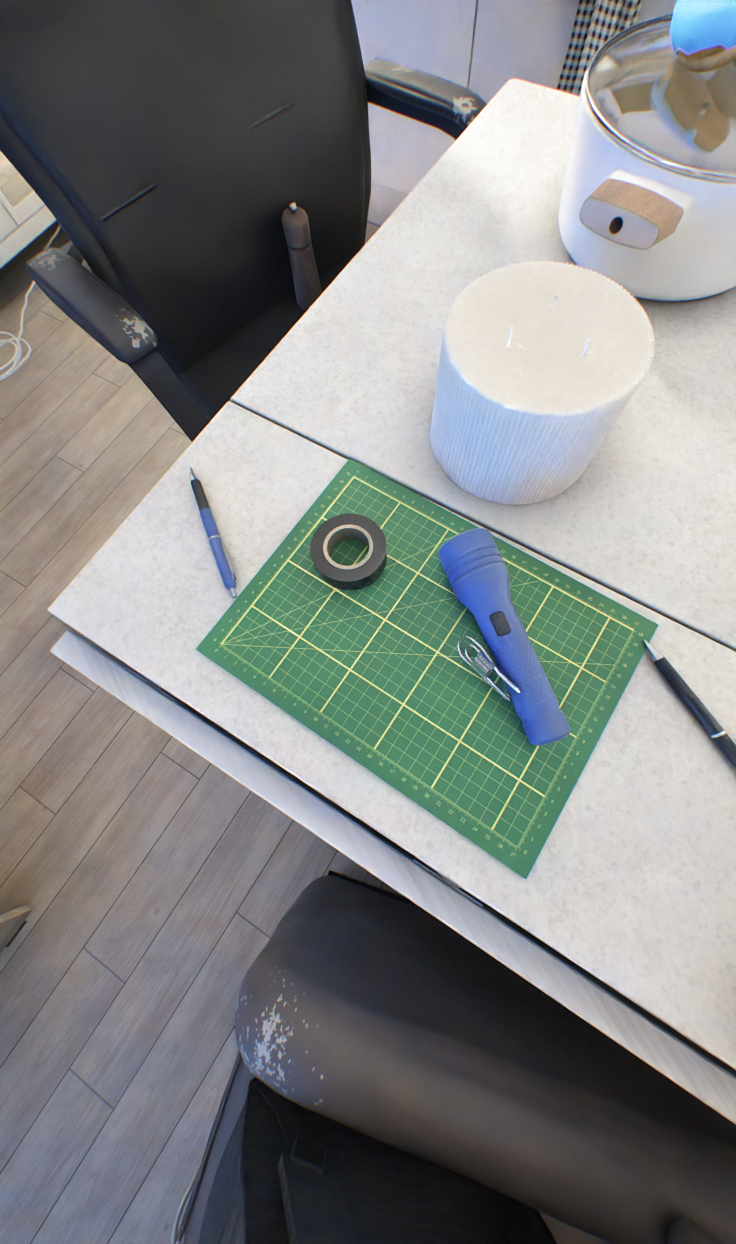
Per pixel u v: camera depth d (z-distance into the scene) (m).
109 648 0.344
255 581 0.354
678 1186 0.362
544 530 0.361
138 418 1.338
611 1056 0.493
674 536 0.356
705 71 0.329
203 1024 0.882
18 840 0.995
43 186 0.505
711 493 0.367
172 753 1.040
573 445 0.305
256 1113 0.444
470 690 0.322
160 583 0.359
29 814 1.011
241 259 0.677
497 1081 0.400
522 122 0.523
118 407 1.354
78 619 0.352
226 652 0.337
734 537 0.354
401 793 0.305
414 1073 0.393
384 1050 0.402
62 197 0.519
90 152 0.506
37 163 0.494
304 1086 0.390
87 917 0.945
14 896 0.962
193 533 0.372
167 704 0.364
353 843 0.328
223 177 0.596
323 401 0.409
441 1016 0.463
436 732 0.314
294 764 0.314
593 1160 0.366
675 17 0.326
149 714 0.362
